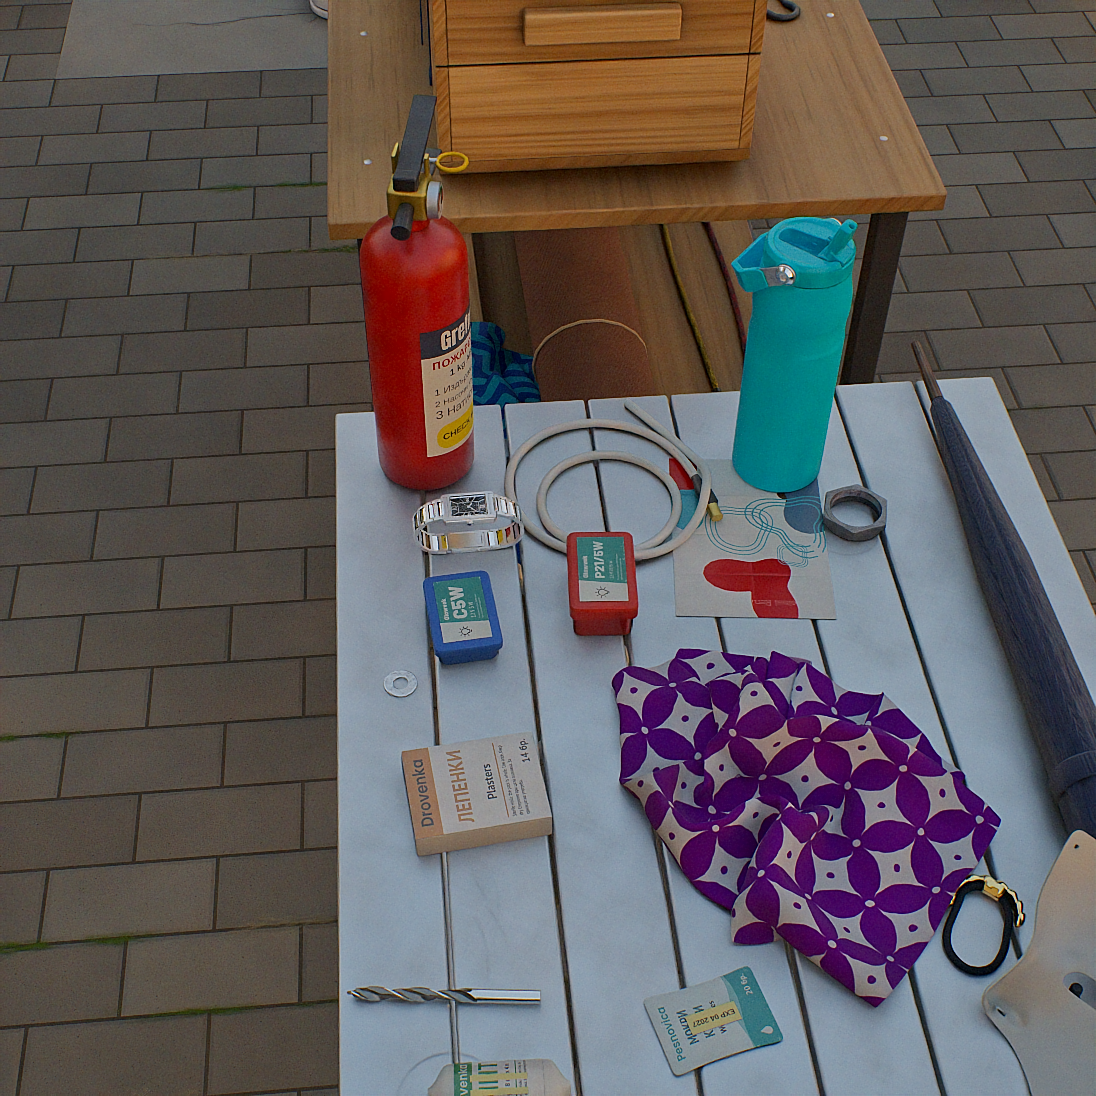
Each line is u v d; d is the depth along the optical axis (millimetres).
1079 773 1091
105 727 2031
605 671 1207
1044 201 2843
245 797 1959
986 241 2759
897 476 1355
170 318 2597
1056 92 3094
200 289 2650
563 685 1198
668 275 2196
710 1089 982
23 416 2432
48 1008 1766
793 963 1051
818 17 1770
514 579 1271
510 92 1459
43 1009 1765
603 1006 1019
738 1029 1005
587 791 1132
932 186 1546
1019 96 3083
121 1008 1767
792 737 1110
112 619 2155
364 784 1135
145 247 2728
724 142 1520
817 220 1213
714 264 2214
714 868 1075
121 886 1872
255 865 1893
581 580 1220
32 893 1865
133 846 1910
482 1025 1010
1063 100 3075
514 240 2249
